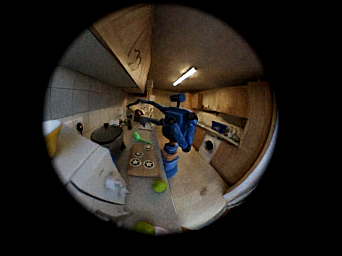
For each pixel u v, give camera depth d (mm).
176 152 925
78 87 114
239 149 398
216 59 456
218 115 1535
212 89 1751
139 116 1714
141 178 215
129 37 91
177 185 650
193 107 2643
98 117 390
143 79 763
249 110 289
